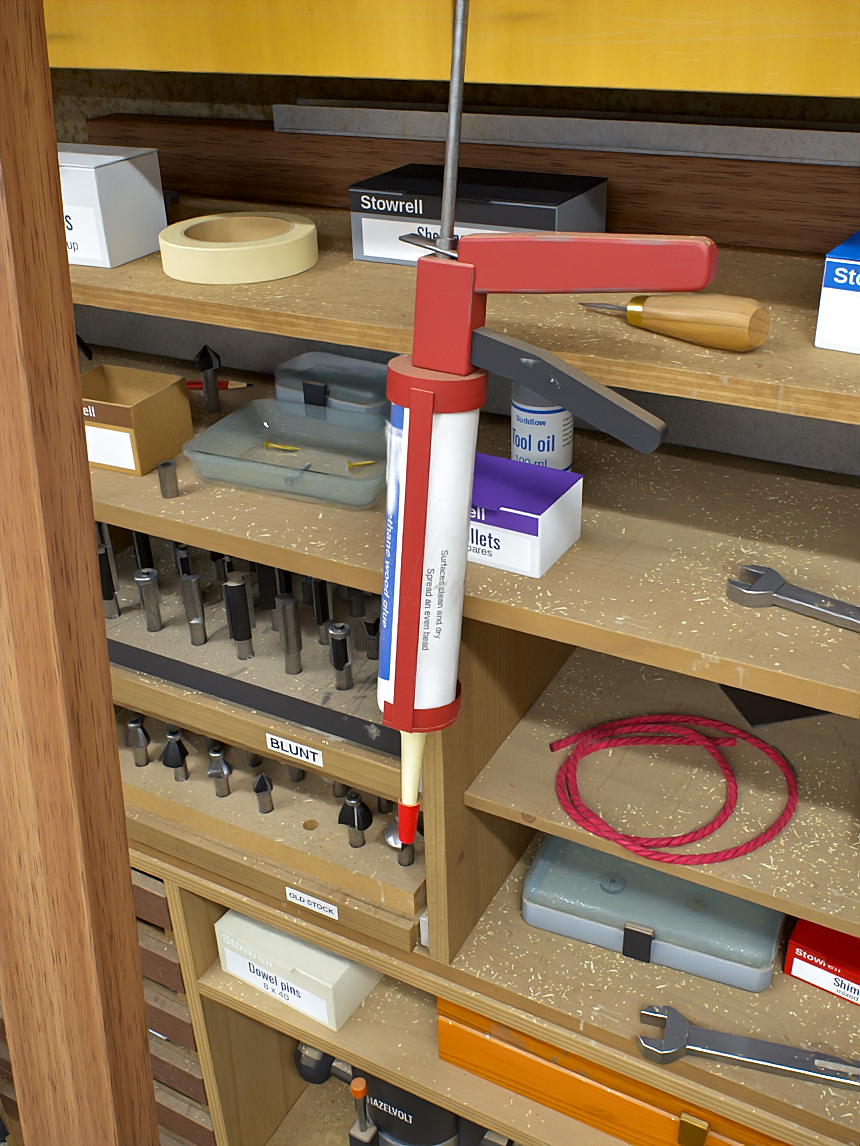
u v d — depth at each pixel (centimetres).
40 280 58.8
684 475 86.7
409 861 93.5
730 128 80.9
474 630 80.6
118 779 70.5
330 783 102.8
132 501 85.7
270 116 105.5
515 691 90.6
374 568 75.8
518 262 59.1
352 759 84.3
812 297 72.8
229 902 101.3
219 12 67.0
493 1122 97.8
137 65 71.4
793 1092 80.3
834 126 81.1
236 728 89.2
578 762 88.1
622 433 60.2
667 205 85.2
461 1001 91.6
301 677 89.3
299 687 88.2
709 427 87.7
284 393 98.4
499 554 74.6
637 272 56.6
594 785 85.7
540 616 70.6
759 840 79.2
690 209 84.5
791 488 84.3
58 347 60.6
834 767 86.7
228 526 81.7
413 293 76.1
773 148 80.2
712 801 83.8
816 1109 79.1
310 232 81.3
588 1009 86.9
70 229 83.7
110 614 97.5
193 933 108.9
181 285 79.4
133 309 79.5
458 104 58.2
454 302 61.3
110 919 72.0
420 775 76.2
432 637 69.1
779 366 62.2
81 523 64.2
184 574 91.6
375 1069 102.9
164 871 104.2
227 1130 123.2
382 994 109.1
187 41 68.9
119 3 70.0
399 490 65.7
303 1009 106.9
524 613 71.1
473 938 93.3
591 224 80.4
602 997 87.8
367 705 85.9
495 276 60.0
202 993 111.7
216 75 106.2
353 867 93.6
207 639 94.3
